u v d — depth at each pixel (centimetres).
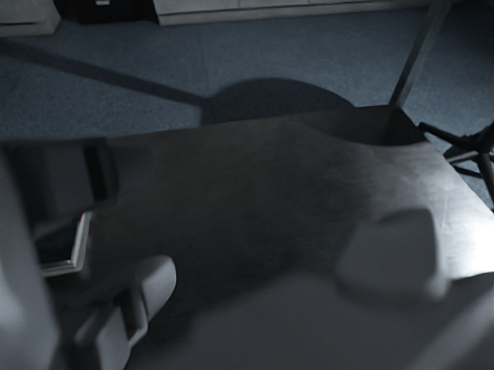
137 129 121.8
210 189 76.4
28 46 165.7
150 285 12.9
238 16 190.6
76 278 60.9
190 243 66.4
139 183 12.8
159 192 75.5
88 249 65.1
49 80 144.2
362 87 144.0
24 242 5.1
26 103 132.0
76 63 154.8
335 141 88.8
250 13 190.7
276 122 94.0
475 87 145.5
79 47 165.9
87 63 154.9
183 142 87.5
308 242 67.0
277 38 176.3
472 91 143.2
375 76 150.7
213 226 69.4
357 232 5.8
